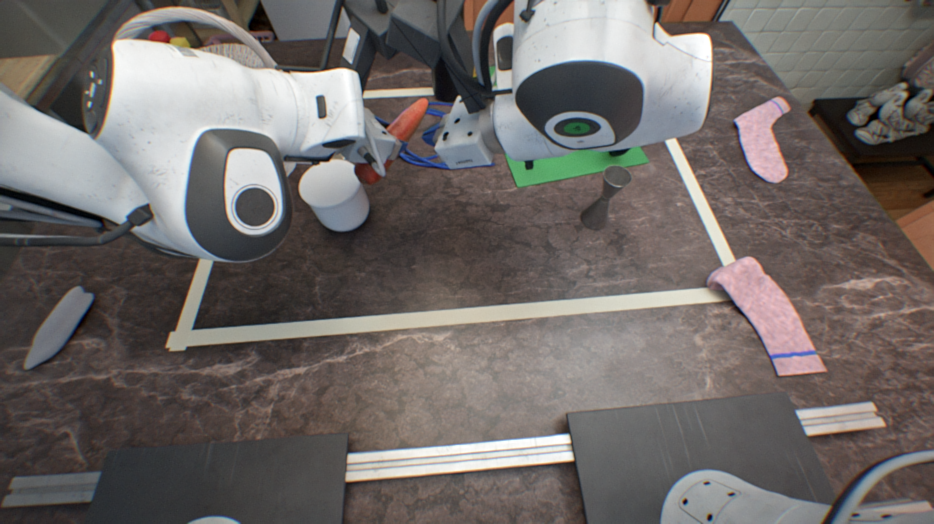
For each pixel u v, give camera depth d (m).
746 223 0.628
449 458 0.430
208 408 0.480
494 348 0.520
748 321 0.539
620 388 0.492
